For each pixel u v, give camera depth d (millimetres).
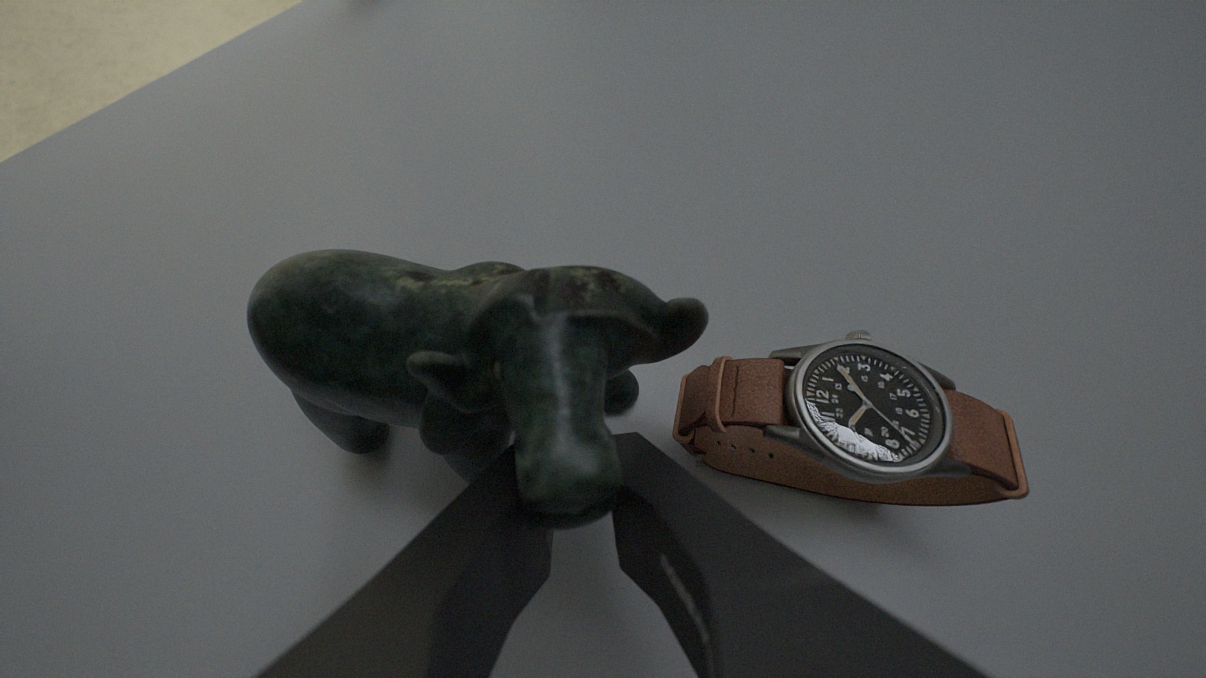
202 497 158
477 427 104
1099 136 227
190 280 214
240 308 203
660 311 96
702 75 279
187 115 291
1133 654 120
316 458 163
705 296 191
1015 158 223
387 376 95
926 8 304
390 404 100
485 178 240
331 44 331
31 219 245
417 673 50
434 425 95
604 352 84
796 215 212
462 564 67
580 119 263
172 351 193
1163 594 127
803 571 60
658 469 89
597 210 222
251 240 226
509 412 80
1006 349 169
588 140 252
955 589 130
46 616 142
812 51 285
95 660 135
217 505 157
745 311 185
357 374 95
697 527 71
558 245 211
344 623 58
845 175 224
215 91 305
